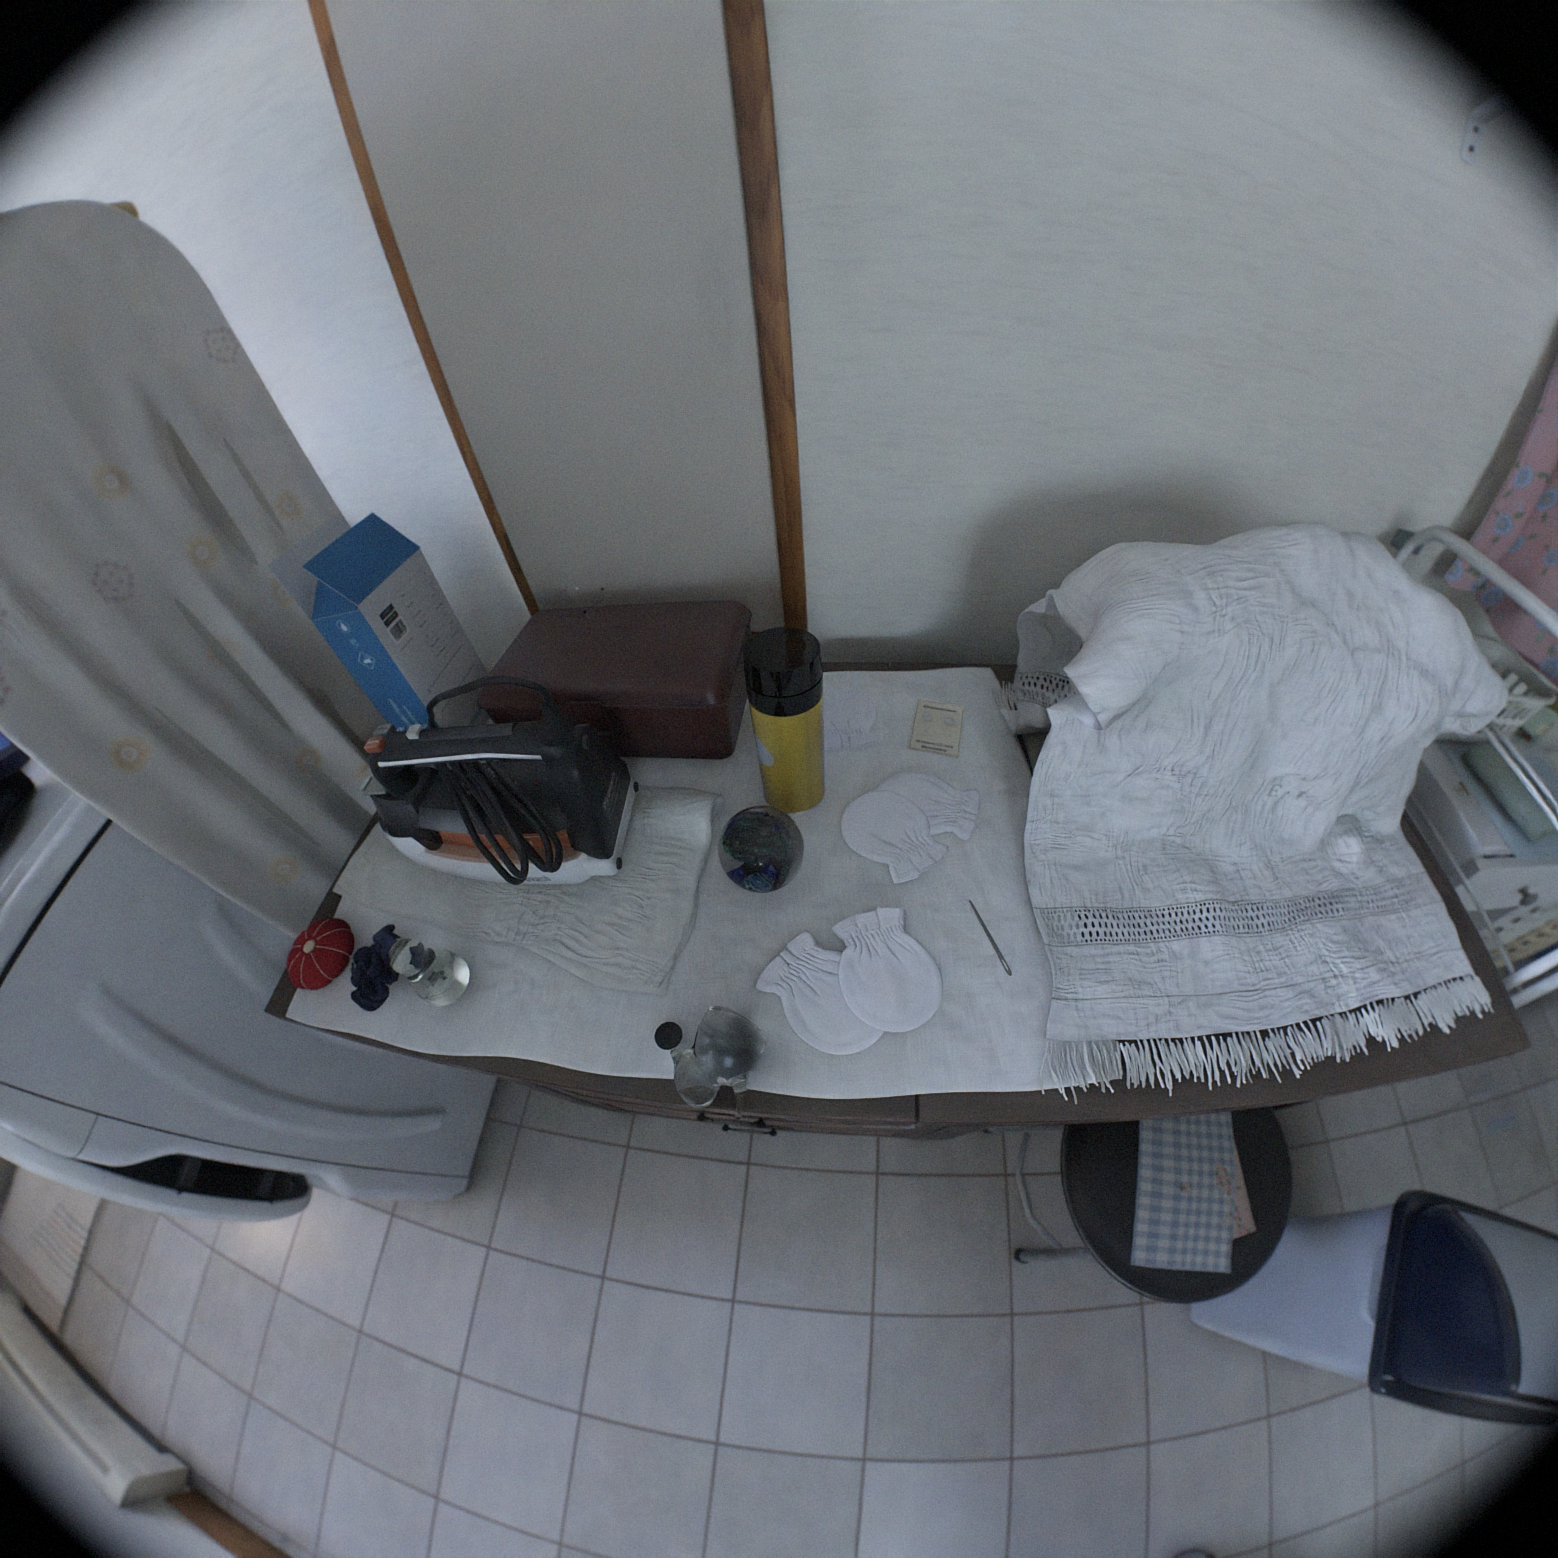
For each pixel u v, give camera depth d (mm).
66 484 262
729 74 267
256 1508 419
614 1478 565
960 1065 360
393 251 377
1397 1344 274
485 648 839
